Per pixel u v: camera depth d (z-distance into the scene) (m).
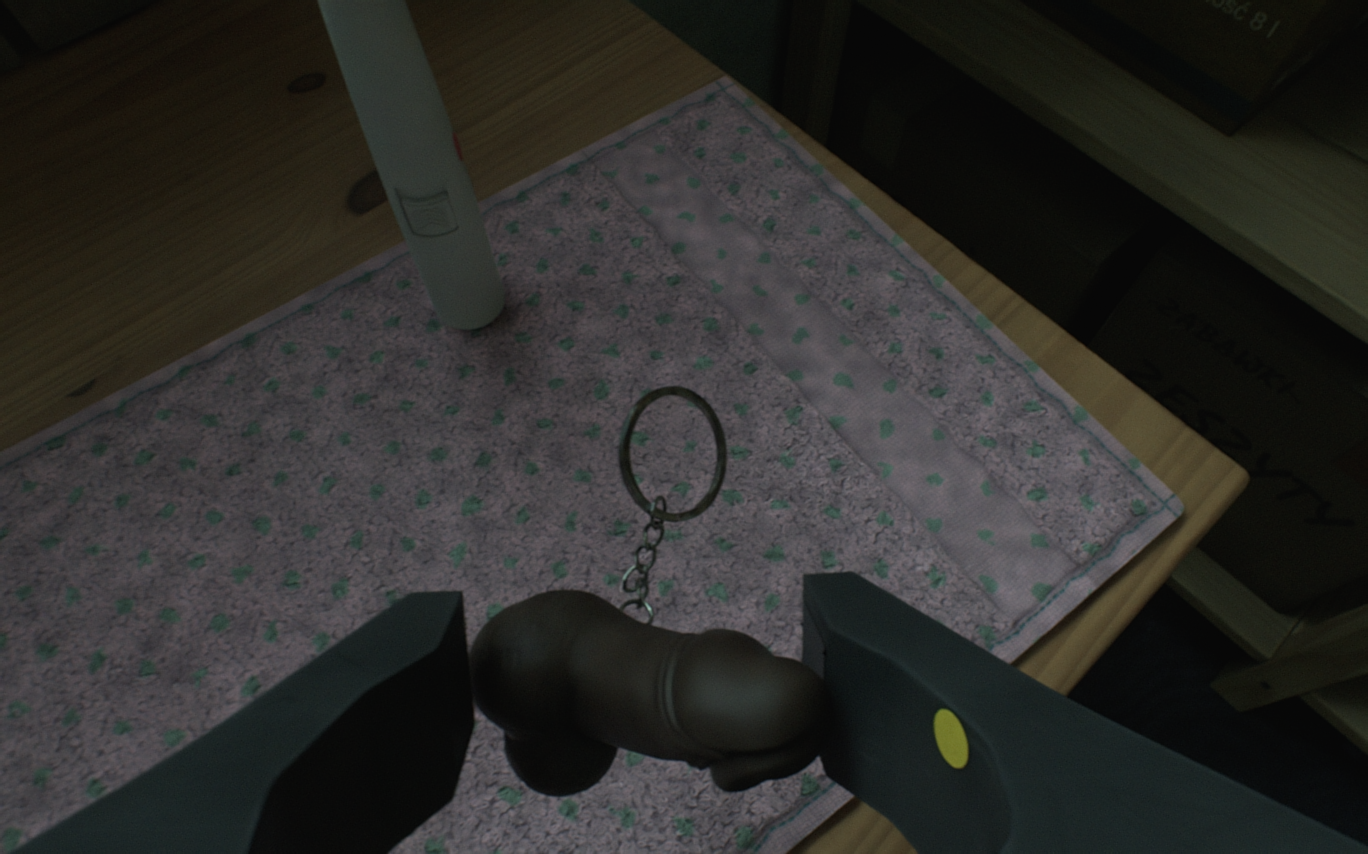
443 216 0.244
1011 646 0.243
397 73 0.203
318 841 0.103
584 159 0.329
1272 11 0.589
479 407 0.278
